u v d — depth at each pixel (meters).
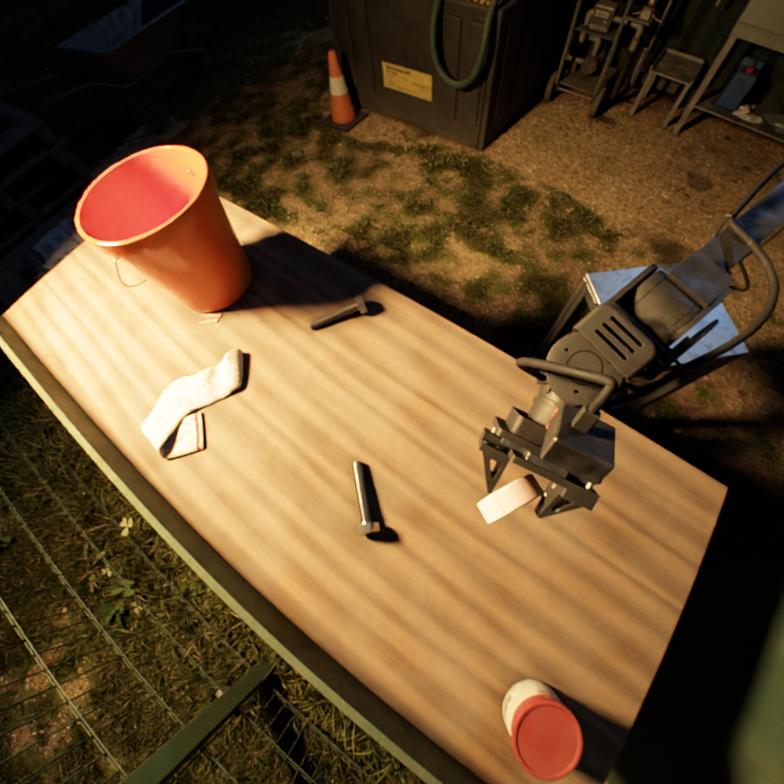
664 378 0.270
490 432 0.367
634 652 0.513
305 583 0.577
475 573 0.572
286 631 0.517
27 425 1.526
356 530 0.582
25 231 2.068
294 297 0.798
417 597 0.563
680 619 0.884
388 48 2.004
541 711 0.431
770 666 0.606
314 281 0.813
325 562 0.589
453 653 0.529
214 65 2.872
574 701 0.493
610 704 0.488
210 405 0.708
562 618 0.539
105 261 0.883
